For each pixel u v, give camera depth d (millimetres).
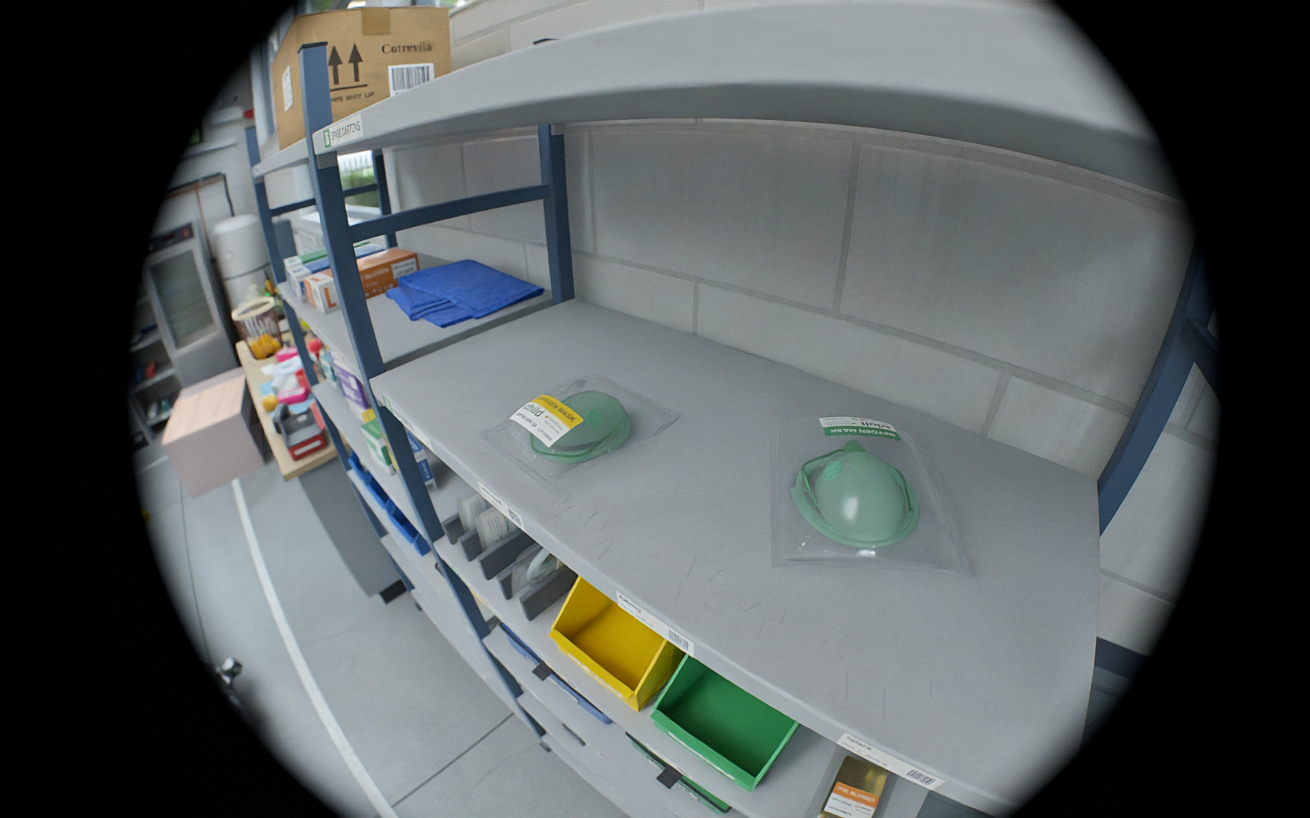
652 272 771
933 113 148
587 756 999
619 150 703
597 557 359
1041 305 428
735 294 684
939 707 240
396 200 1307
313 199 1077
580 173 776
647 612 322
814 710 250
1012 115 100
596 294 878
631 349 676
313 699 1372
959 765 204
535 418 450
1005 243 429
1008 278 442
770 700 273
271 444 1459
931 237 480
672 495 422
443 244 1197
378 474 926
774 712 533
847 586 332
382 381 596
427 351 700
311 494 1442
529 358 652
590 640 629
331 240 500
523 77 188
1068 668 242
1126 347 377
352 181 7192
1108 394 407
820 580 338
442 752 1308
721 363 641
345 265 526
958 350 513
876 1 97
